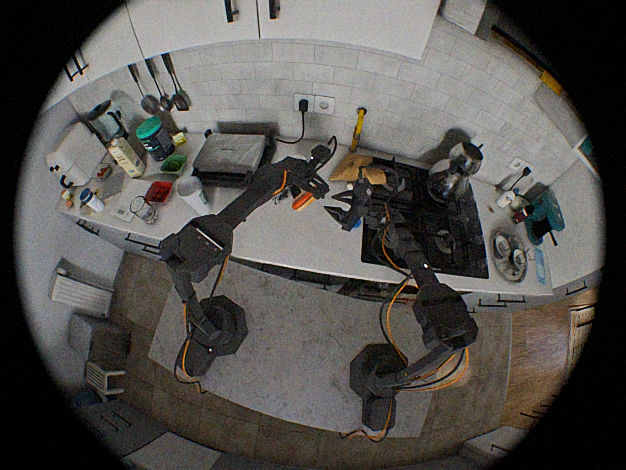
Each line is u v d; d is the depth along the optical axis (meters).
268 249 0.714
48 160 0.561
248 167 0.714
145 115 0.847
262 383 0.565
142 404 1.048
